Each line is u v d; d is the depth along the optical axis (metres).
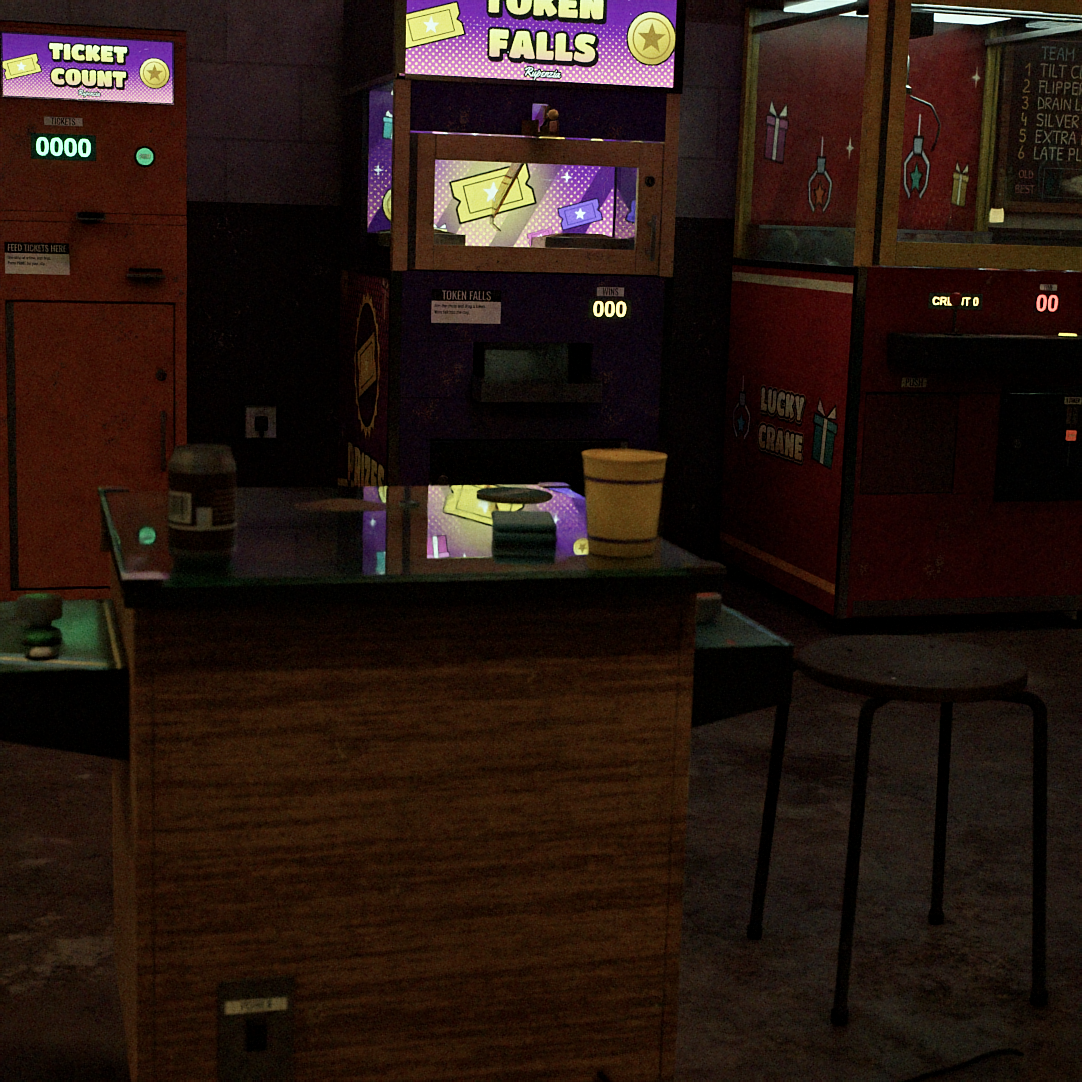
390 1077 1.923
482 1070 1.950
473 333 4.386
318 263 5.082
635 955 1.975
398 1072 1.924
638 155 4.421
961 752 3.681
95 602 2.149
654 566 1.904
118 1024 2.337
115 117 4.394
